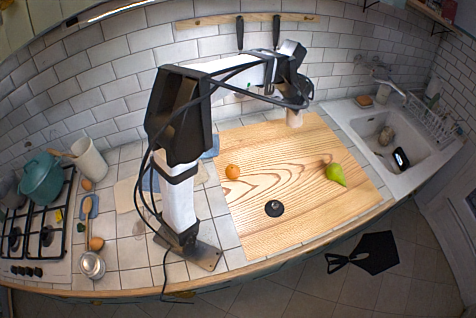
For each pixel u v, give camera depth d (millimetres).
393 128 1023
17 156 556
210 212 606
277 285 1180
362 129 1006
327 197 631
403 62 940
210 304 1089
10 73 333
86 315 865
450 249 1031
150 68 613
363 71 914
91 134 691
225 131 840
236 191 654
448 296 788
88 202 592
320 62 812
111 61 536
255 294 1142
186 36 575
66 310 831
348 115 918
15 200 469
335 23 673
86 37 434
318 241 535
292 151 765
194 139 277
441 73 972
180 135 252
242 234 558
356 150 769
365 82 979
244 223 581
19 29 138
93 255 444
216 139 806
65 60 447
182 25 532
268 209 600
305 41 712
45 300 809
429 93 1047
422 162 713
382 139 1020
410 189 625
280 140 804
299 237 546
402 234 1325
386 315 894
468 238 834
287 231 561
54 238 480
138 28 496
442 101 1048
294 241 539
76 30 400
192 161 298
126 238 532
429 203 1327
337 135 827
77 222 546
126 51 533
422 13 666
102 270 435
